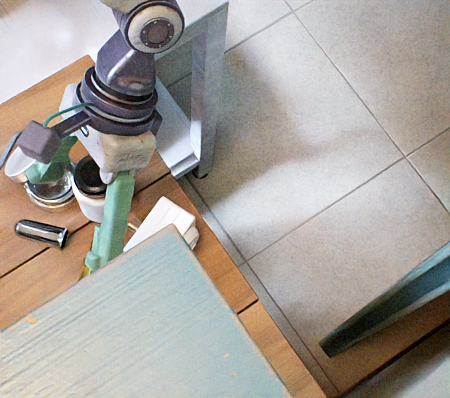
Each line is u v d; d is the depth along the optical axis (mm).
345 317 1689
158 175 933
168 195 928
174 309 373
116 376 364
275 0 1870
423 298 998
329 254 1722
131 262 378
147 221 842
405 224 1746
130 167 720
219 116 1791
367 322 1266
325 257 1720
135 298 373
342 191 1759
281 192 1752
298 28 1854
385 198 1759
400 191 1765
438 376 905
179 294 375
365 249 1728
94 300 372
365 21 1867
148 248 380
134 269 377
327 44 1847
